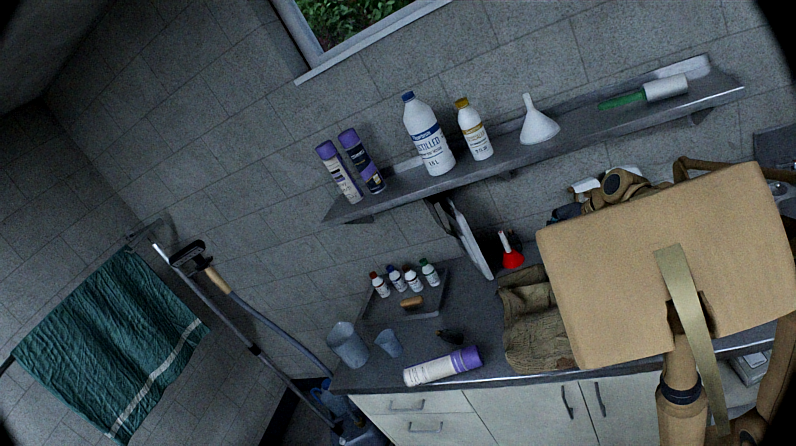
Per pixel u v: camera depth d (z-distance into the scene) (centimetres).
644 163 116.1
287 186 160.0
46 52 128.0
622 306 27.2
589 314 28.1
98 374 137.1
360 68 122.4
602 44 100.0
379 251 168.9
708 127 103.9
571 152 120.8
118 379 143.0
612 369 90.0
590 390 101.5
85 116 166.4
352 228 164.8
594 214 28.8
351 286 188.0
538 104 114.8
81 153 180.7
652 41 95.6
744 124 99.8
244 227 182.3
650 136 110.8
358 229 164.2
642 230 27.1
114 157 177.6
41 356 121.8
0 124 147.1
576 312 28.6
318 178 153.3
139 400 148.5
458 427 131.7
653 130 109.5
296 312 213.5
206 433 200.3
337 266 181.8
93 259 174.8
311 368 247.7
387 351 134.0
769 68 88.2
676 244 26.0
